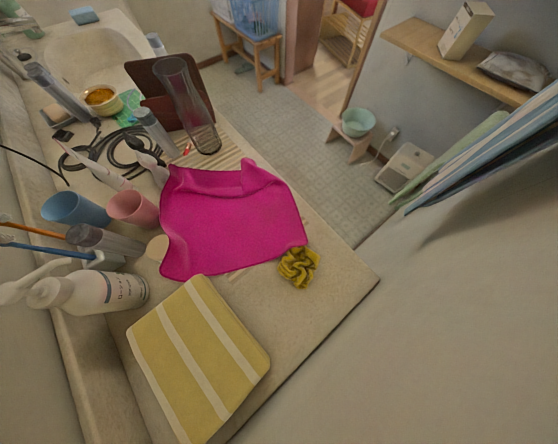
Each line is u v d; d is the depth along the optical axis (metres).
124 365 0.320
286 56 1.638
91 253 0.343
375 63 1.118
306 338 0.340
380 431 0.137
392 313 0.256
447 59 0.722
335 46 2.210
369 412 0.156
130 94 0.605
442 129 1.049
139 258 0.394
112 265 0.364
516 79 0.634
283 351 0.331
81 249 0.345
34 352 0.245
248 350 0.296
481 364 0.126
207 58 1.953
